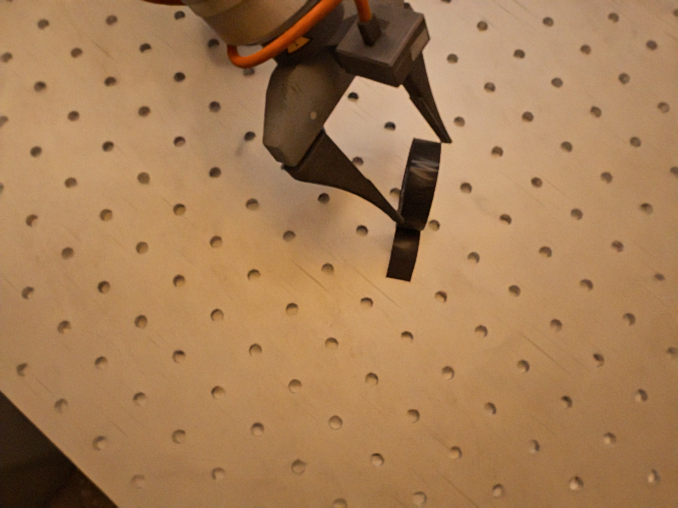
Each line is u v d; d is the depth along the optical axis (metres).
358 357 0.549
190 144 0.591
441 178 0.588
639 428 0.539
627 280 0.568
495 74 0.613
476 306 0.561
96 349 0.546
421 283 0.565
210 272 0.564
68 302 0.555
